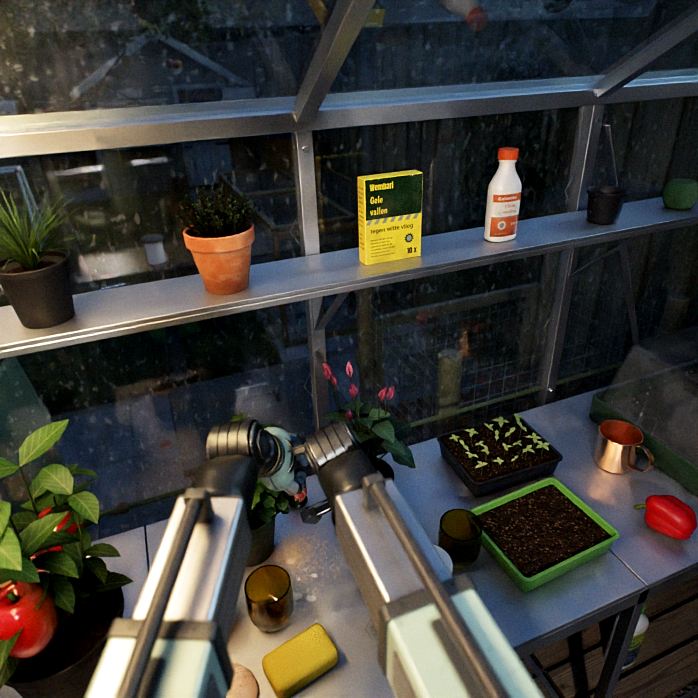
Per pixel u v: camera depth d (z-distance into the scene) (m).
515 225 1.042
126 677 0.373
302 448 0.763
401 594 0.475
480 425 1.302
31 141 0.780
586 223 1.135
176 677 0.399
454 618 0.417
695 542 1.041
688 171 1.838
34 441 0.733
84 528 0.780
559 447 1.296
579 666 1.370
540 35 2.337
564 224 1.134
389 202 0.926
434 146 3.320
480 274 2.956
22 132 0.777
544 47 2.229
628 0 1.907
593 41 2.085
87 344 3.648
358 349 2.049
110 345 3.617
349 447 0.660
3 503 0.616
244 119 0.876
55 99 7.778
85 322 0.796
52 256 0.812
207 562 0.485
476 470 1.183
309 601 0.958
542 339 2.366
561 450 1.287
